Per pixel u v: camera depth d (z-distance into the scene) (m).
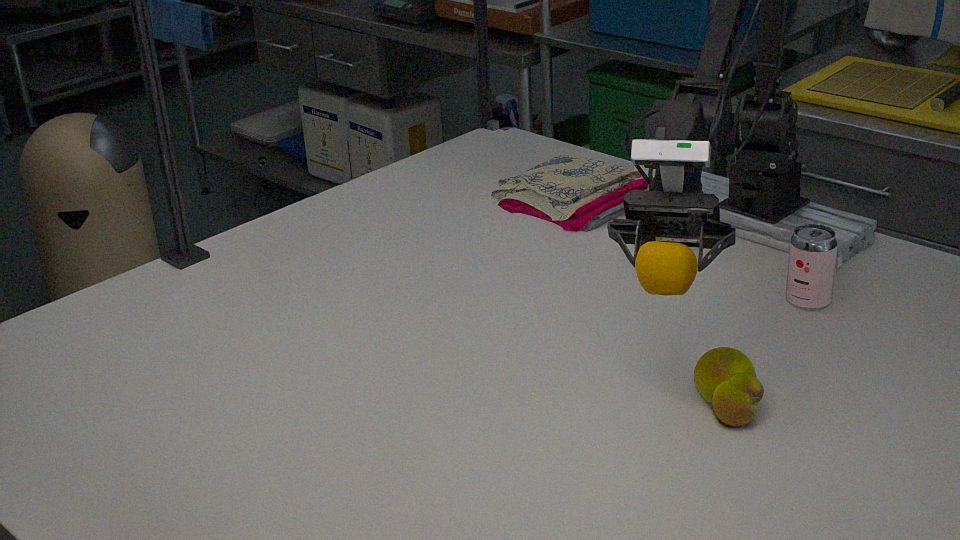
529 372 1.592
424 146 3.726
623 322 1.699
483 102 2.411
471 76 5.575
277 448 1.464
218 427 1.512
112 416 1.548
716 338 1.646
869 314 1.683
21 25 5.086
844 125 2.445
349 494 1.375
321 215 2.090
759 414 1.477
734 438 1.434
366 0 3.563
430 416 1.510
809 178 2.586
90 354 1.695
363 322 1.738
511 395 1.544
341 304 1.791
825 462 1.383
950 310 1.682
